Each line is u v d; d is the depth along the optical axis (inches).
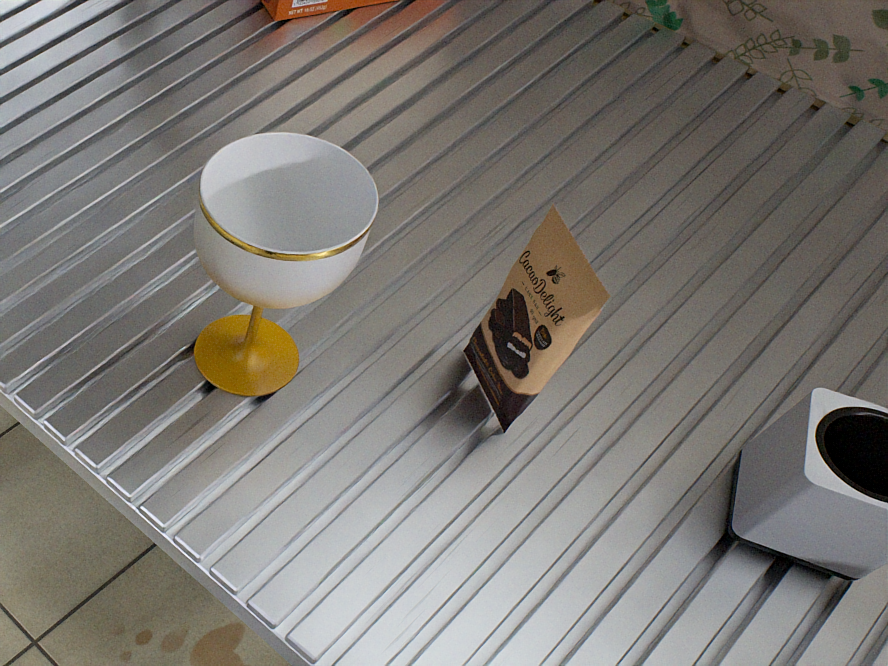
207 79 38.53
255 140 25.96
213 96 38.38
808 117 37.98
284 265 23.88
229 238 23.98
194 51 39.52
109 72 38.76
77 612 58.32
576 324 24.80
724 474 28.47
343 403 29.86
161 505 27.87
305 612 26.54
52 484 63.23
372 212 24.63
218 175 26.31
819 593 26.39
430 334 31.37
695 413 30.21
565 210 34.50
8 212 34.41
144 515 28.02
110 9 41.32
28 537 61.09
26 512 62.08
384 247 34.10
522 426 29.40
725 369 30.60
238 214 27.76
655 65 39.50
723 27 38.87
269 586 26.49
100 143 36.43
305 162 26.52
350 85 38.33
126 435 29.20
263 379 30.17
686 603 26.28
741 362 31.31
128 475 28.43
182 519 28.13
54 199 35.25
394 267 32.98
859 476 26.70
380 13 40.97
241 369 30.33
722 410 29.73
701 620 25.96
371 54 39.53
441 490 28.16
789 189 35.74
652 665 25.27
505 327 27.67
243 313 32.43
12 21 40.63
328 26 41.20
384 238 33.76
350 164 25.55
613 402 29.89
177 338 31.26
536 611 26.09
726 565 26.85
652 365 30.68
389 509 27.81
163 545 29.57
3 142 36.45
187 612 58.33
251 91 38.12
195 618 58.11
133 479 28.35
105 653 56.90
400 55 39.39
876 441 25.82
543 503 28.43
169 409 29.75
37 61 39.15
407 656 25.86
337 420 29.51
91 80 39.04
